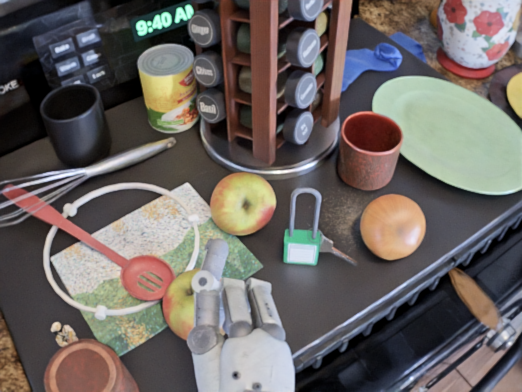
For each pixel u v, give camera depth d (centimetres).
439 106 76.4
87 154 66.6
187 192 66.3
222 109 64.9
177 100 69.8
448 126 73.6
